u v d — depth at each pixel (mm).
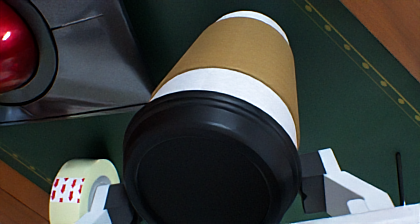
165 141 164
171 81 183
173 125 158
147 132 162
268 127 161
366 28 238
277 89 182
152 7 254
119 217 184
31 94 260
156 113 165
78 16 233
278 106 176
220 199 172
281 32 238
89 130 312
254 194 168
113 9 235
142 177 175
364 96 259
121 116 300
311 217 317
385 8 231
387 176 286
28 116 276
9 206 373
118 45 243
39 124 317
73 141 320
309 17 240
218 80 172
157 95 177
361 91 258
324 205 185
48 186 350
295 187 172
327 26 241
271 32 222
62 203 283
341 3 233
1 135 330
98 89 257
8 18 229
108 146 316
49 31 236
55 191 286
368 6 232
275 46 212
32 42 239
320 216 315
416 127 264
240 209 173
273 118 163
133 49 246
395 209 145
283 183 162
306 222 147
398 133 268
